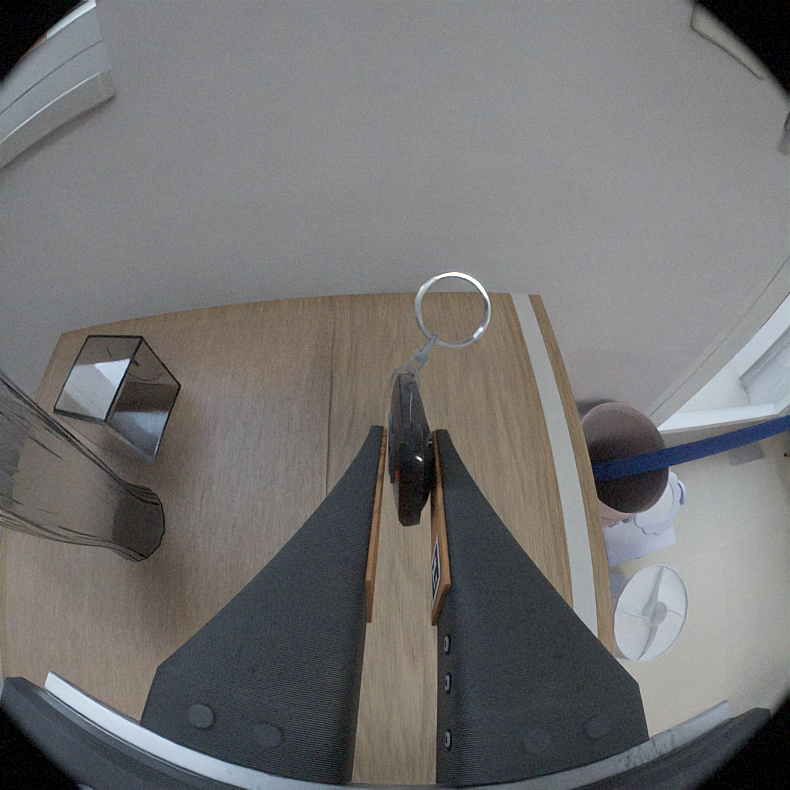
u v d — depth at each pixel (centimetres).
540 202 32.1
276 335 34.2
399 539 25.3
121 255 33.9
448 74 21.2
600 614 21.5
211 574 23.4
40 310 38.2
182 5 12.4
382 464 9.7
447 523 7.8
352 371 32.3
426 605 22.9
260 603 5.5
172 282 39.1
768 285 36.5
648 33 13.4
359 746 17.3
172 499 26.2
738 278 36.8
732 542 85.9
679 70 15.5
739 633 67.3
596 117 22.8
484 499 8.4
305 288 42.4
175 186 28.1
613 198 30.4
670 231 32.6
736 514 90.9
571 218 33.4
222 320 35.7
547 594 5.8
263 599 5.6
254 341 33.9
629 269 38.9
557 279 41.5
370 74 21.3
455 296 36.6
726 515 91.4
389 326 34.7
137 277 37.4
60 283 35.0
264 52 18.4
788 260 30.6
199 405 30.6
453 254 38.7
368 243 37.2
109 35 12.0
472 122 25.1
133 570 23.0
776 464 98.1
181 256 35.9
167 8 12.1
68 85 21.8
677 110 19.3
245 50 17.8
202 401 30.8
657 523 72.3
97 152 21.9
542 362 32.6
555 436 29.0
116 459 27.8
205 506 26.1
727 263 34.9
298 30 17.1
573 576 23.3
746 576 78.0
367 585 6.4
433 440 10.9
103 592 21.6
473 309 35.8
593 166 27.5
